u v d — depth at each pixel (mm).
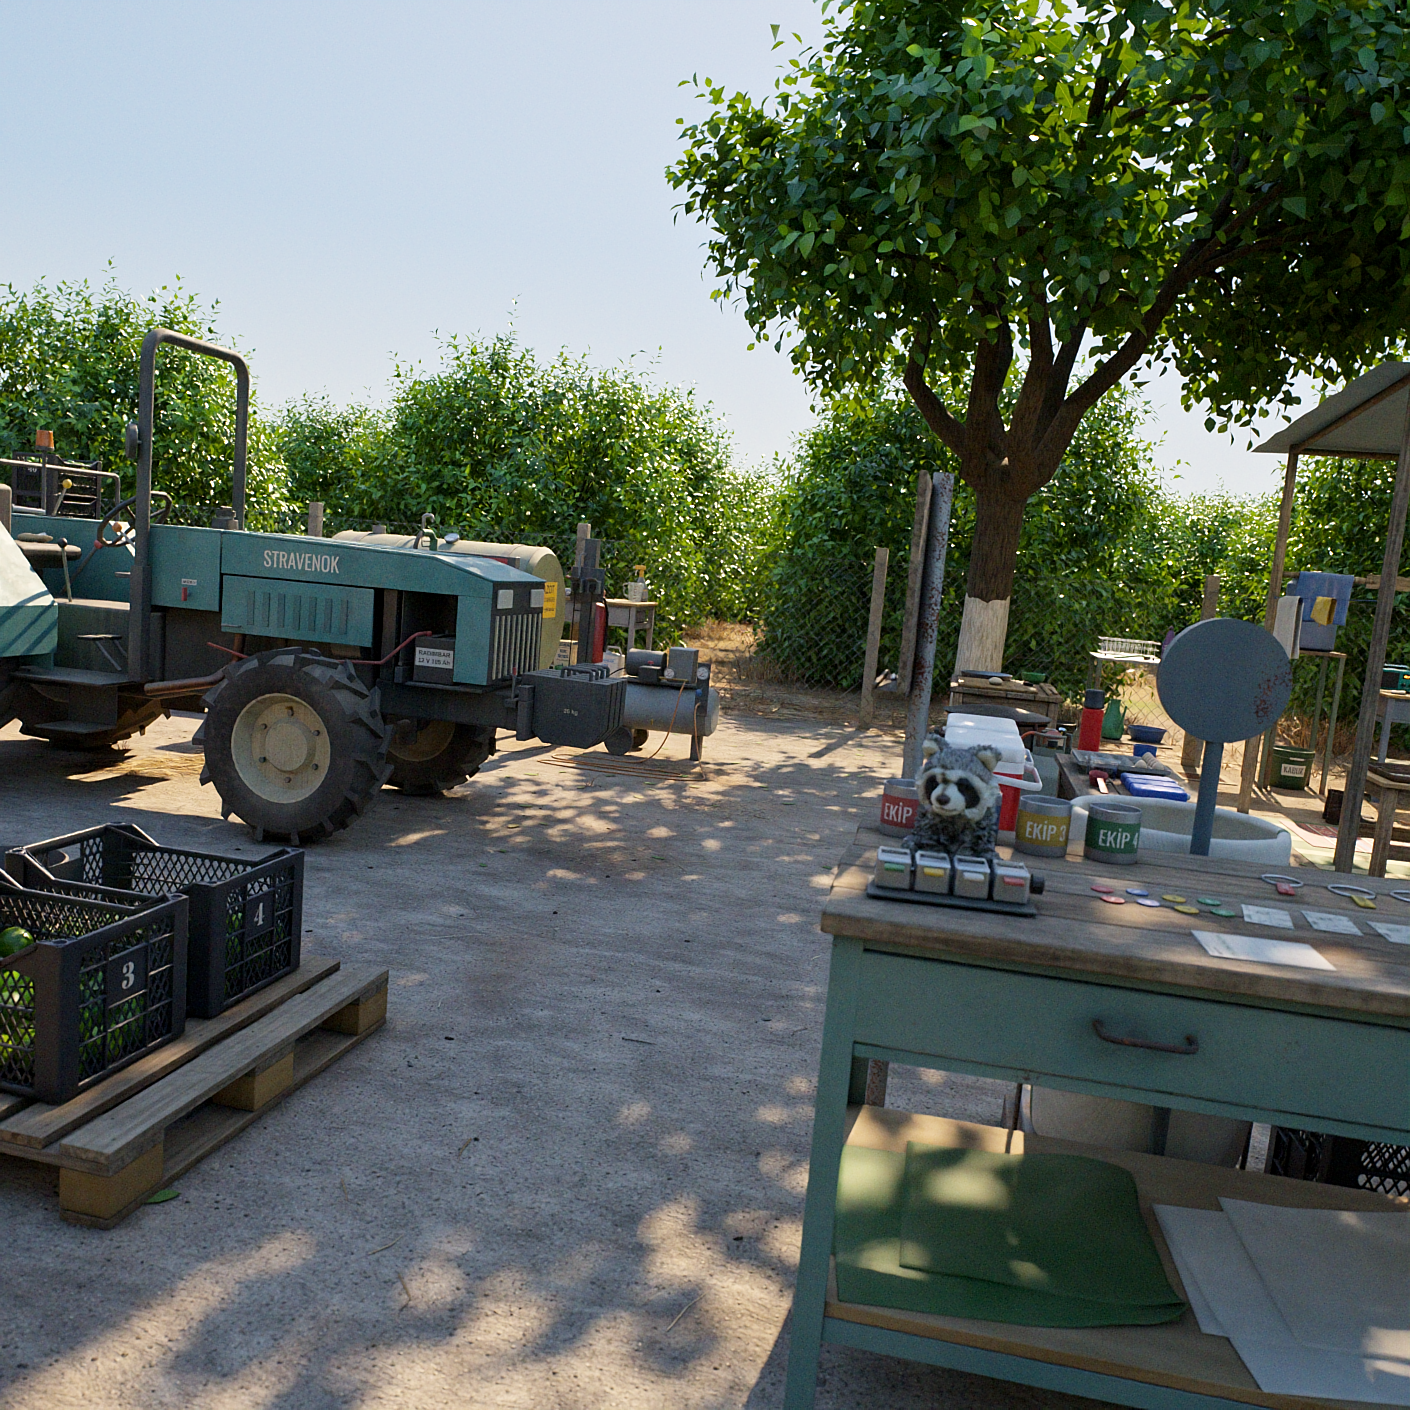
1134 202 5943
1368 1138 1403
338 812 4433
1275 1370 1502
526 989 3260
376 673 4924
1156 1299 1618
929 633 2358
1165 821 2511
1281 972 1403
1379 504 11969
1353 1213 1894
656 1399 1700
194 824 4710
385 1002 2931
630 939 3760
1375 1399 1460
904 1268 1661
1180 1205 1908
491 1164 2317
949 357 10062
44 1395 1596
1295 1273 1724
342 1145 2339
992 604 8566
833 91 6941
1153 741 8459
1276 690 2013
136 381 13843
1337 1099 1402
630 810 5691
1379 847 5287
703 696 7078
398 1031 2907
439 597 5046
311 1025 2583
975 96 6061
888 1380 1783
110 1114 2093
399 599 4750
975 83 5841
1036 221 7141
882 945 1508
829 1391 1748
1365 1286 1703
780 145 7121
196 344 5019
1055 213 6325
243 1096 2395
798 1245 2124
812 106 8072
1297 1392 1465
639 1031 3038
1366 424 6088
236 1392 1636
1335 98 5482
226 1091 2403
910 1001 1503
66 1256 1903
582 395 13130
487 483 12478
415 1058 2765
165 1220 2029
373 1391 1665
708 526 18871
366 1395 1656
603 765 6858
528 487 11823
